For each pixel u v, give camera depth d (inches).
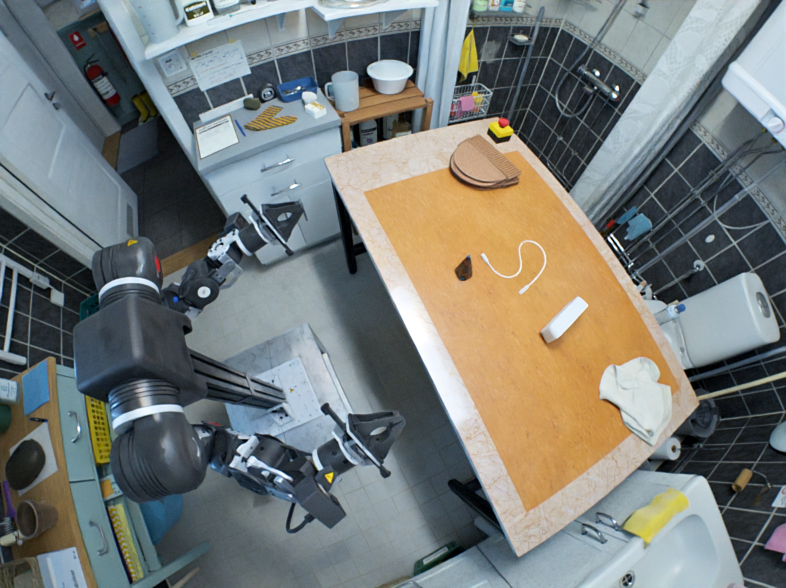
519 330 30.47
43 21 46.65
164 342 14.30
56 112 42.90
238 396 26.01
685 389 27.83
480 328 30.49
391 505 50.65
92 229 50.49
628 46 39.71
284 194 49.47
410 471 53.11
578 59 48.27
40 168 37.06
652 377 28.16
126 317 12.29
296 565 45.57
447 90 51.25
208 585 42.49
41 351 39.00
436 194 36.90
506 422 27.00
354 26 38.81
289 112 40.99
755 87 18.35
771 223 30.30
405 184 37.42
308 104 40.06
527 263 33.50
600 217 60.72
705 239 43.26
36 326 39.41
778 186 27.30
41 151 37.54
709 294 40.28
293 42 37.44
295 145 41.78
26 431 25.72
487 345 29.84
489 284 32.37
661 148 42.69
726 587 16.70
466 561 35.33
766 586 14.54
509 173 35.97
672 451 46.37
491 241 34.46
